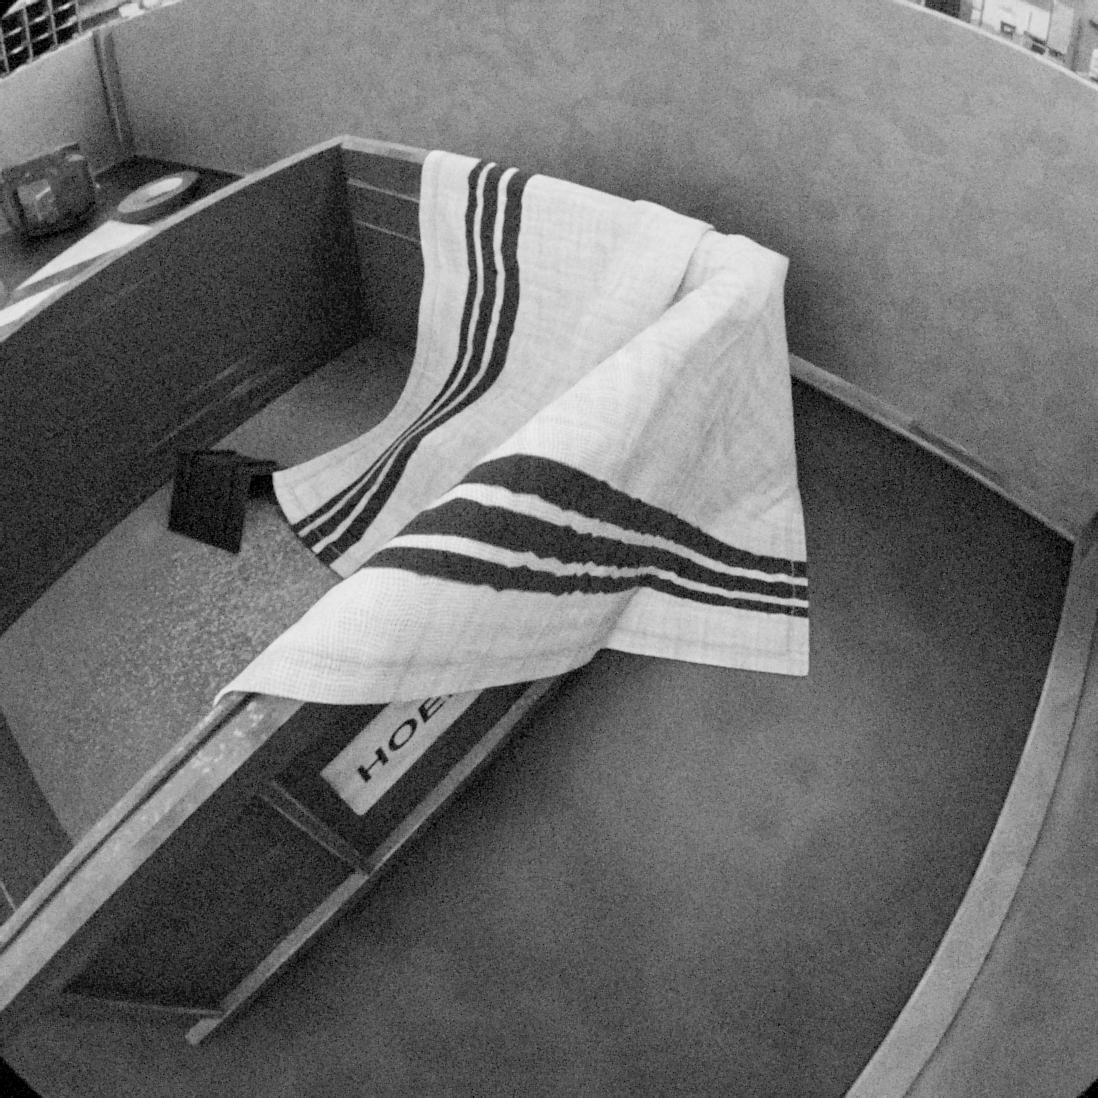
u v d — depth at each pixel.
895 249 0.365
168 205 0.711
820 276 0.416
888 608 0.359
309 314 0.430
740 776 0.303
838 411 0.459
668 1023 0.231
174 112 0.771
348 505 0.379
